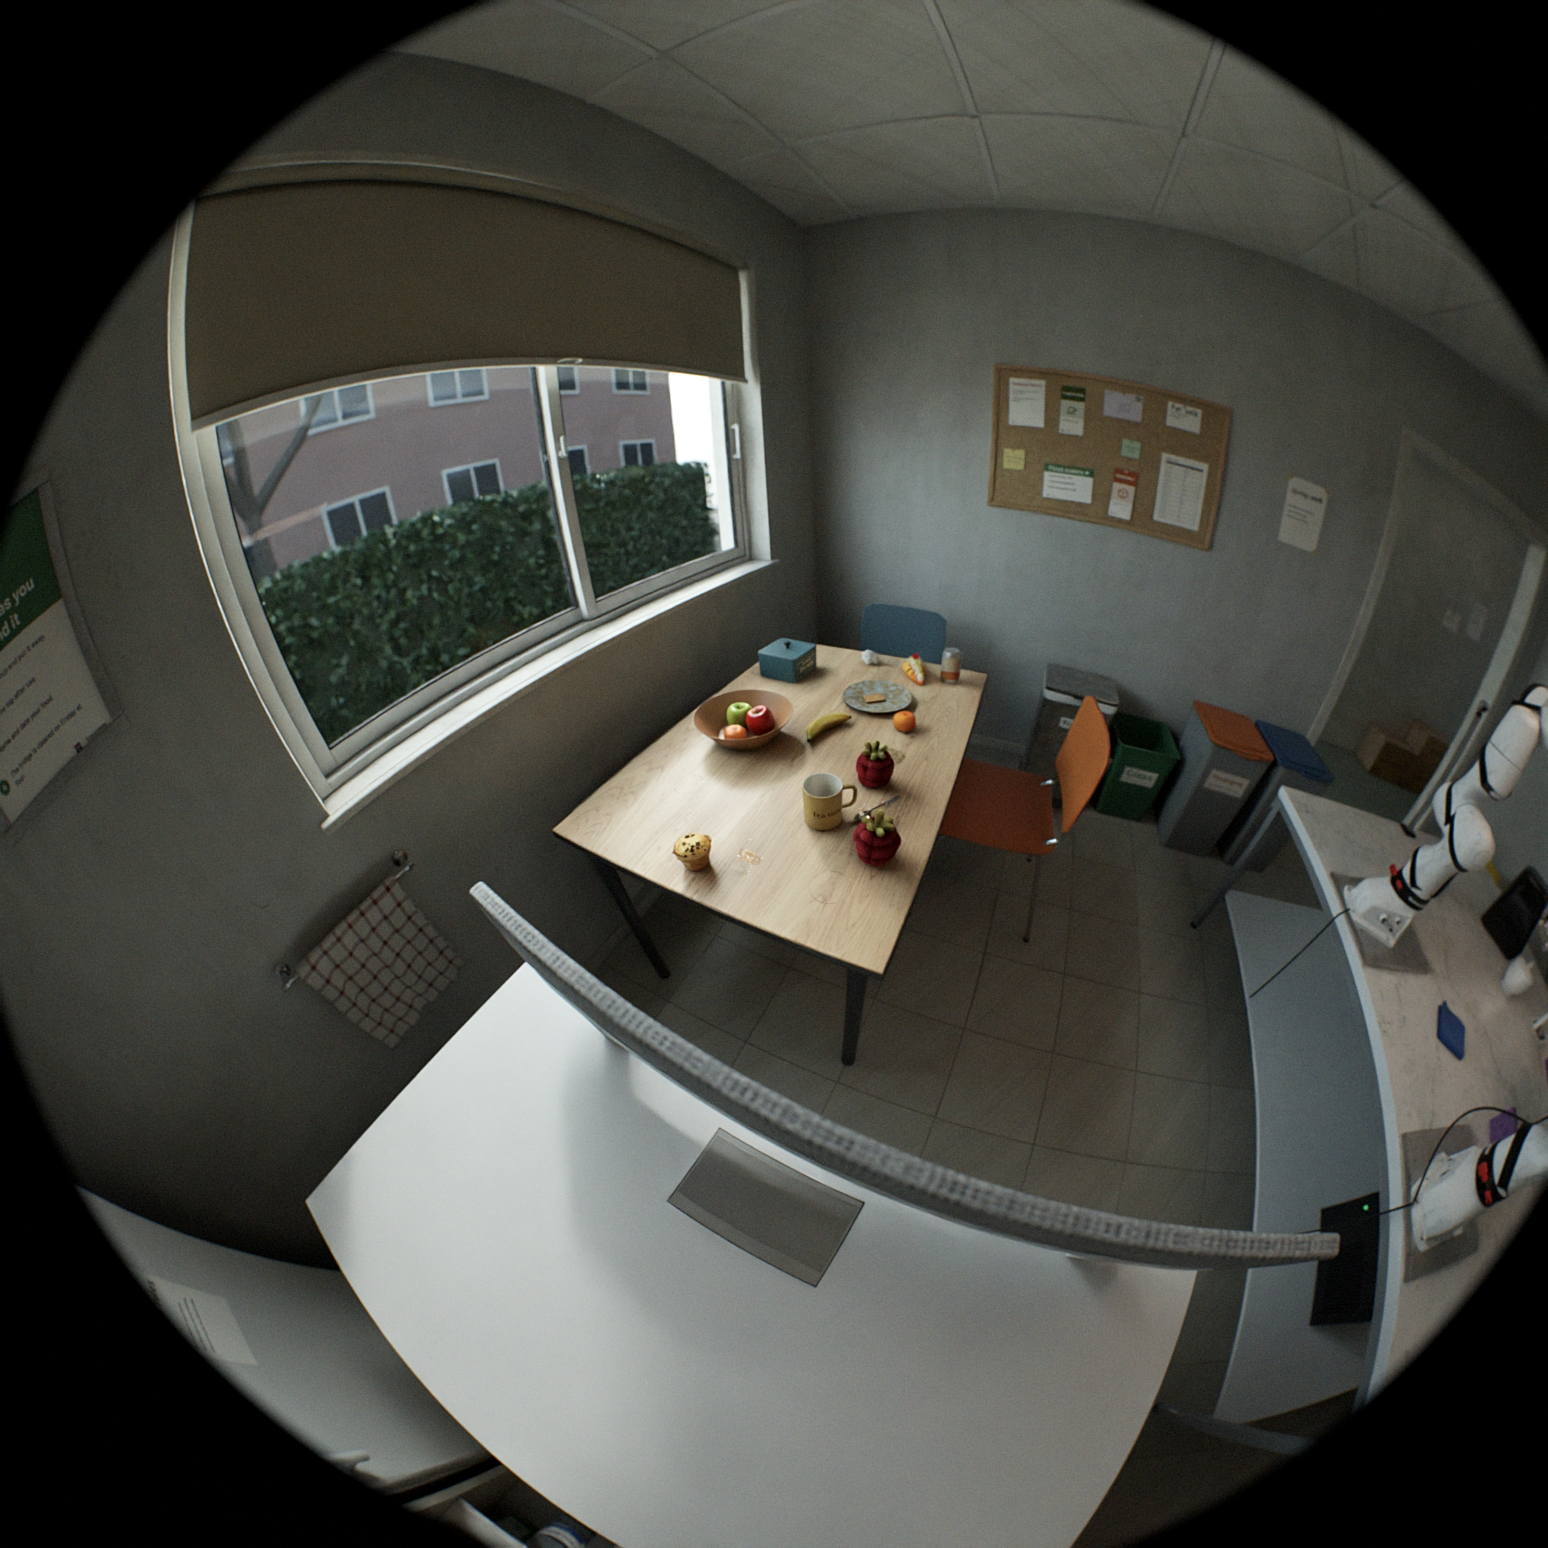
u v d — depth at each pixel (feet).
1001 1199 0.769
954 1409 0.585
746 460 5.341
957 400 4.940
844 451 6.052
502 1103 1.651
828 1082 3.777
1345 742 7.548
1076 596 5.869
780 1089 3.730
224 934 1.240
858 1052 4.013
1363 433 2.201
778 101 1.232
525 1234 1.149
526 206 1.383
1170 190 1.351
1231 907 4.003
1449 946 1.381
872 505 6.423
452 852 2.919
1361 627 3.575
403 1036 2.346
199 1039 0.920
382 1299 0.612
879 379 5.150
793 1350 0.870
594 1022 1.692
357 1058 2.082
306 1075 1.639
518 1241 1.112
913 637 6.425
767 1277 1.139
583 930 4.487
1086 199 2.113
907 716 4.012
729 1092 1.051
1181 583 4.968
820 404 5.703
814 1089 3.725
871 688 4.720
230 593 1.202
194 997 0.962
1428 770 5.456
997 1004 4.297
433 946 2.620
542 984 2.243
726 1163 1.551
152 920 0.775
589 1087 1.795
